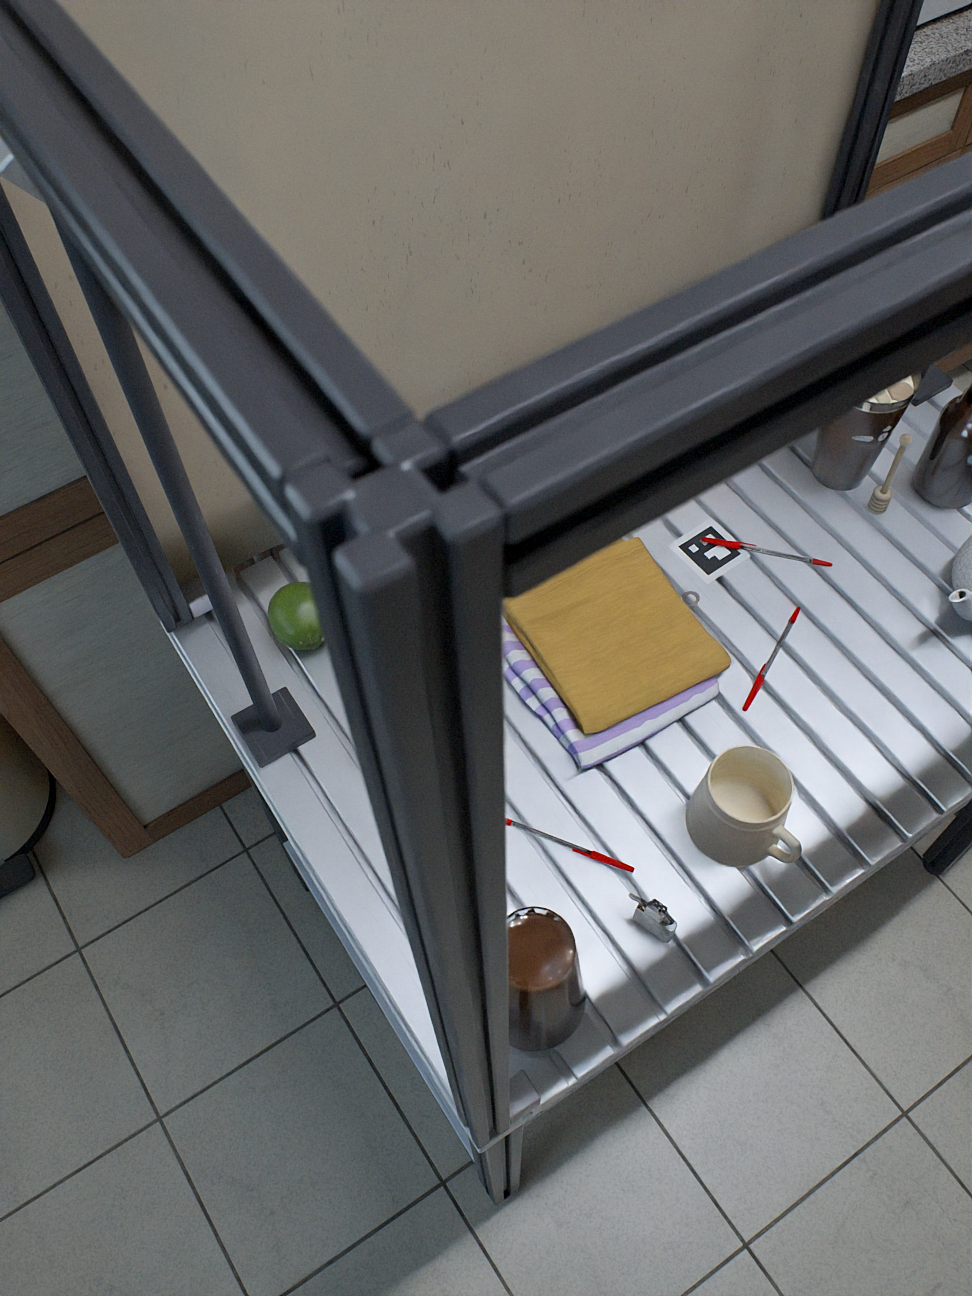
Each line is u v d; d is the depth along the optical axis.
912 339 0.238
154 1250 1.462
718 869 0.942
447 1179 1.505
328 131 0.814
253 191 0.810
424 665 0.215
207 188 0.243
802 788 0.984
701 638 1.040
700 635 1.043
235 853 1.770
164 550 1.042
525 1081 0.827
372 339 1.002
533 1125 1.539
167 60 0.704
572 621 1.051
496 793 0.288
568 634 1.045
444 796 0.287
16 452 1.027
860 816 0.964
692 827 0.947
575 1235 1.462
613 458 0.199
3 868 1.718
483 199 0.949
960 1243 1.440
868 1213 1.464
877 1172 1.492
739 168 1.121
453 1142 1.529
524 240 1.014
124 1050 1.607
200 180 0.245
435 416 0.204
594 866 0.946
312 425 0.213
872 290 0.220
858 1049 1.581
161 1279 1.443
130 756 1.502
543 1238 1.461
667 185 1.074
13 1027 1.627
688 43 0.951
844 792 0.977
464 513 0.191
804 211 1.237
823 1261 1.435
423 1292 1.429
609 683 1.013
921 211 0.234
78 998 1.649
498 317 1.074
